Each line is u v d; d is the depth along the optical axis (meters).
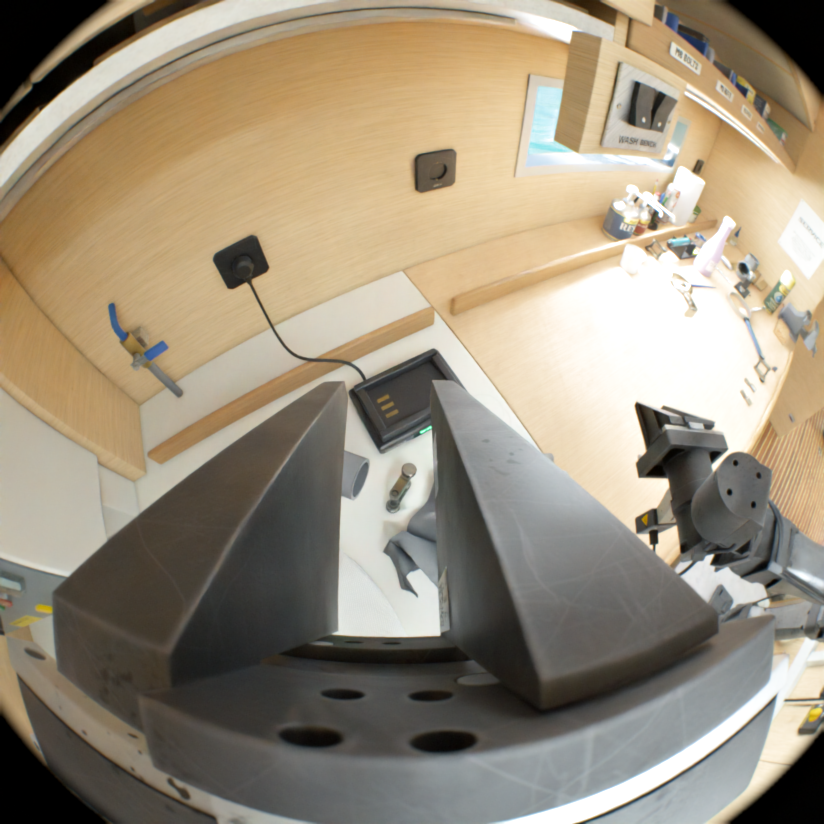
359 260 0.649
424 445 0.551
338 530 0.091
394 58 0.308
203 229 0.413
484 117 0.465
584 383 0.597
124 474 0.483
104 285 0.359
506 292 0.680
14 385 0.205
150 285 0.424
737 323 0.692
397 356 0.624
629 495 0.503
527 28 0.177
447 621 0.064
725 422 0.555
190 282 0.474
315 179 0.452
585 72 0.113
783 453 1.397
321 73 0.291
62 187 0.183
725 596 0.417
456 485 0.058
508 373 0.607
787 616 0.189
